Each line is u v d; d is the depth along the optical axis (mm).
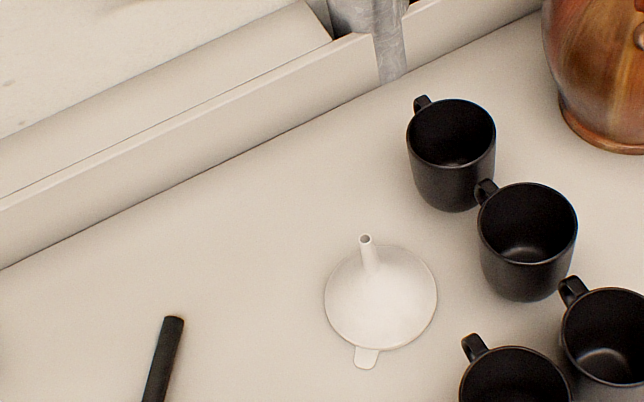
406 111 933
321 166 911
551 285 731
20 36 812
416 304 773
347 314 777
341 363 780
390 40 904
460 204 809
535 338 761
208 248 878
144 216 916
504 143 886
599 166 850
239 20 923
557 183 847
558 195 722
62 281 887
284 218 882
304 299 824
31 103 881
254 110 898
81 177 857
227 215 897
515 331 768
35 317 868
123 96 899
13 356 846
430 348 773
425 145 843
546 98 909
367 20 871
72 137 878
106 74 897
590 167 851
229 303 837
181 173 924
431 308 786
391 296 757
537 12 981
